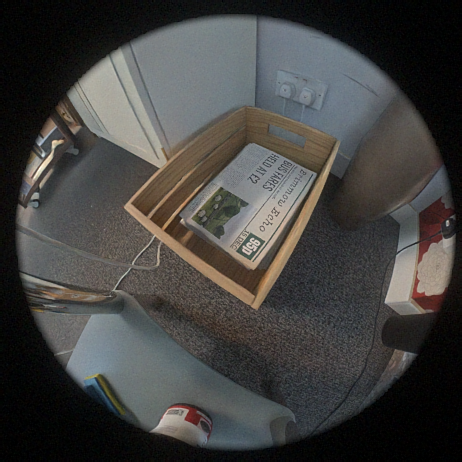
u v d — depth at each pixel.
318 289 0.355
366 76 0.175
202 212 0.341
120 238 0.431
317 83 0.262
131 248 0.417
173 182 0.305
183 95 0.241
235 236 0.319
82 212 0.487
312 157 0.366
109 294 0.193
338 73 0.218
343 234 0.407
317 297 0.348
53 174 0.676
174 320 0.340
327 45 0.163
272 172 0.373
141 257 0.405
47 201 0.560
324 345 0.298
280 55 0.255
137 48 0.102
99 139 0.726
